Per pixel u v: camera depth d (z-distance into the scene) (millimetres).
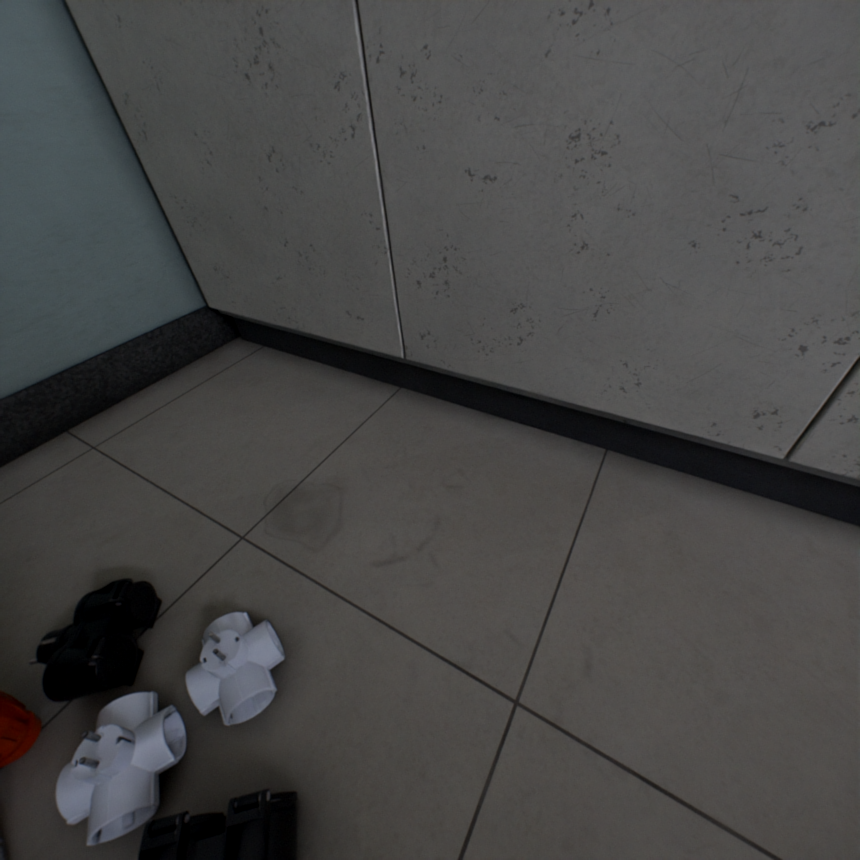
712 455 547
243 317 877
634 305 441
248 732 376
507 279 497
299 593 477
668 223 380
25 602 486
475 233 481
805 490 512
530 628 433
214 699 373
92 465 666
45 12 575
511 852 309
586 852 306
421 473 614
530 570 484
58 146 627
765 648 407
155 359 838
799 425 432
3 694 358
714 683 386
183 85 560
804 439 438
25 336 658
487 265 499
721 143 329
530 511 550
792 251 348
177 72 552
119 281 749
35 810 341
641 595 454
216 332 938
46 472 659
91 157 664
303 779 348
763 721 362
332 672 411
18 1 551
